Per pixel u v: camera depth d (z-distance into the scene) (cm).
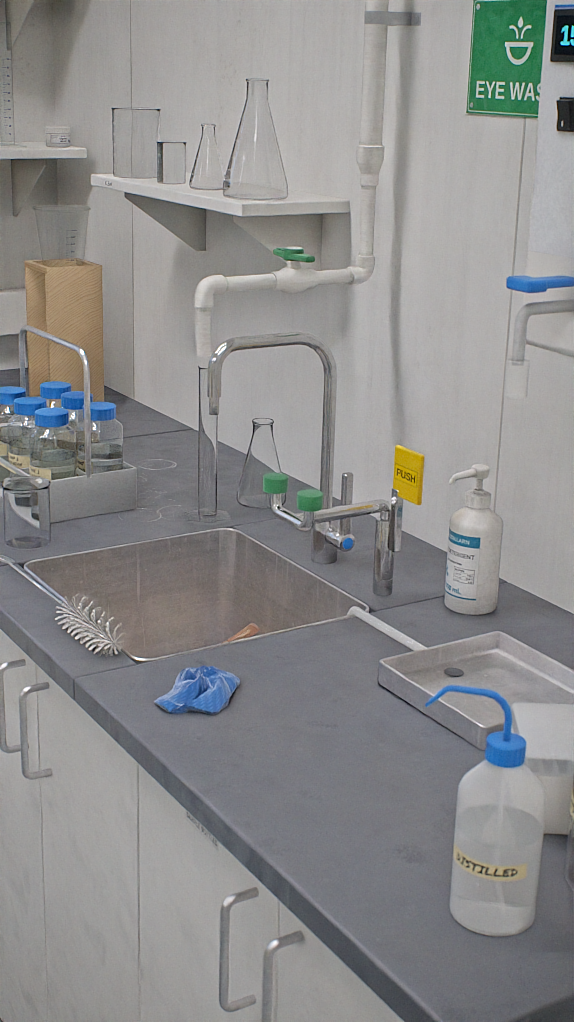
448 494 206.2
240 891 135.0
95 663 166.4
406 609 185.6
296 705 156.9
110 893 170.7
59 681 166.7
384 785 140.0
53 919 191.2
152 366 286.7
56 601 185.1
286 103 228.6
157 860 156.3
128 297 291.9
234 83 242.0
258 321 246.8
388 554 188.1
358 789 139.1
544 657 164.5
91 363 284.5
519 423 190.0
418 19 196.0
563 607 187.7
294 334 188.5
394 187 206.6
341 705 157.2
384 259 211.4
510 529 195.0
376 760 145.0
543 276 152.8
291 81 226.4
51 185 315.0
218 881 143.1
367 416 221.6
